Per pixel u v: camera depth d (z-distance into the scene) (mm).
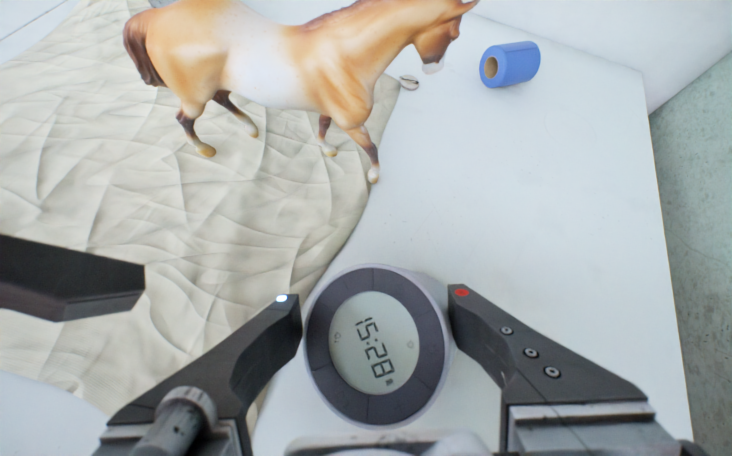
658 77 421
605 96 382
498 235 269
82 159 248
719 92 363
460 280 245
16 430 169
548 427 86
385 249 248
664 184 389
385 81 337
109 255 217
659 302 260
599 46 415
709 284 297
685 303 312
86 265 93
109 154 253
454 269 248
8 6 316
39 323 193
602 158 331
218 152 269
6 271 81
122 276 97
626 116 369
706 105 373
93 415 177
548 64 397
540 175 307
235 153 270
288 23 364
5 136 248
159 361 192
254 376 131
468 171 297
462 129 322
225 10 162
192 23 157
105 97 279
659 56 401
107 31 317
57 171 241
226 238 234
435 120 323
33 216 223
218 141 274
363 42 164
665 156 404
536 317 239
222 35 159
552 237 275
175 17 160
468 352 147
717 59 383
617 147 342
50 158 245
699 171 350
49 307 90
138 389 184
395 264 244
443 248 256
